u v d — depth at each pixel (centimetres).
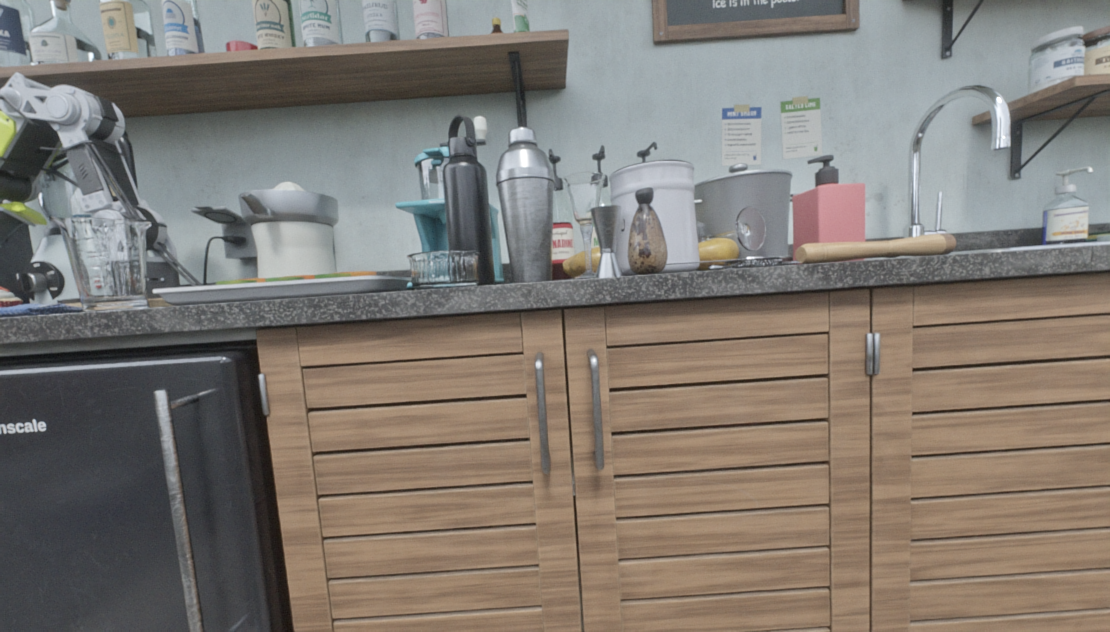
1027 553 51.5
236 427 47.4
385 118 104.3
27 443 47.1
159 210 106.0
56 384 46.5
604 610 51.4
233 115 104.1
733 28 101.4
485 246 64.7
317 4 86.1
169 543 48.2
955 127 105.3
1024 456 50.4
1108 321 49.0
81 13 101.8
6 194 69.2
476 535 50.9
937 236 51.9
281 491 49.8
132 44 88.6
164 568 48.5
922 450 50.3
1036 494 50.9
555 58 89.2
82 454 47.2
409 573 52.1
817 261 50.5
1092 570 52.2
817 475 50.5
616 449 50.0
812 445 50.1
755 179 80.9
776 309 48.3
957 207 107.0
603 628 51.6
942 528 51.1
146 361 46.7
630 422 49.7
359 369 49.0
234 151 104.8
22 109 64.8
